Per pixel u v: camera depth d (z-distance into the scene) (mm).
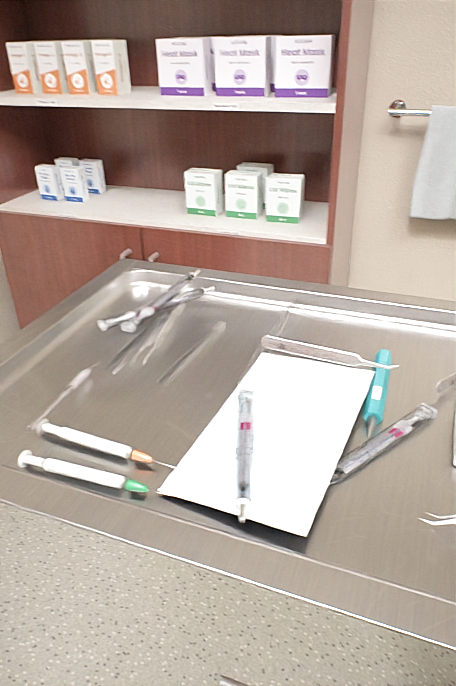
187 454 367
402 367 456
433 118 1246
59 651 1200
